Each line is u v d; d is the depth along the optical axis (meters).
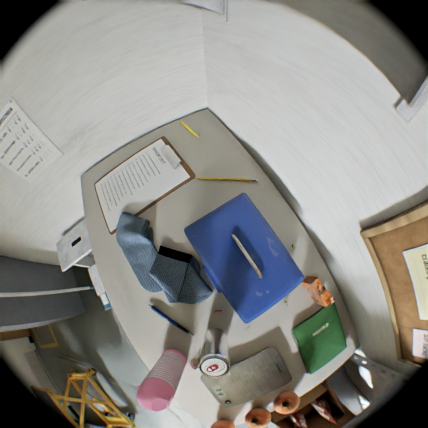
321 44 0.113
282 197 0.444
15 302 0.320
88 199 0.461
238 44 0.242
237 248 0.320
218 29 0.242
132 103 0.418
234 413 0.212
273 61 0.212
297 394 0.204
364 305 0.254
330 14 0.060
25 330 0.627
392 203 0.146
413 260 0.108
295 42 0.144
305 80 0.188
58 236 0.685
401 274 0.135
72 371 0.595
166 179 0.467
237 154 0.497
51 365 0.580
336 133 0.200
